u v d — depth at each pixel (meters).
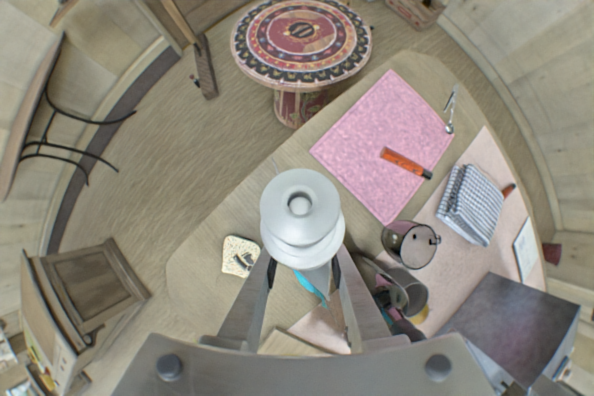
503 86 1.038
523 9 0.377
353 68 0.539
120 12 0.516
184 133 1.159
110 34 0.579
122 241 1.161
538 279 0.423
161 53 0.984
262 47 0.541
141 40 0.792
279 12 0.541
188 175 1.157
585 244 0.617
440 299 0.428
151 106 1.162
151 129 1.161
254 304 0.079
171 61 1.112
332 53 0.540
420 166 0.404
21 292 0.360
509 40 0.686
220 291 0.433
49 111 0.531
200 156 1.157
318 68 0.540
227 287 0.433
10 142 0.295
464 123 0.429
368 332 0.062
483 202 0.361
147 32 0.778
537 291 0.226
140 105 1.163
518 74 0.823
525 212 0.425
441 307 0.428
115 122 1.050
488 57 0.985
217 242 0.433
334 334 0.430
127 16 0.574
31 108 0.295
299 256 0.084
